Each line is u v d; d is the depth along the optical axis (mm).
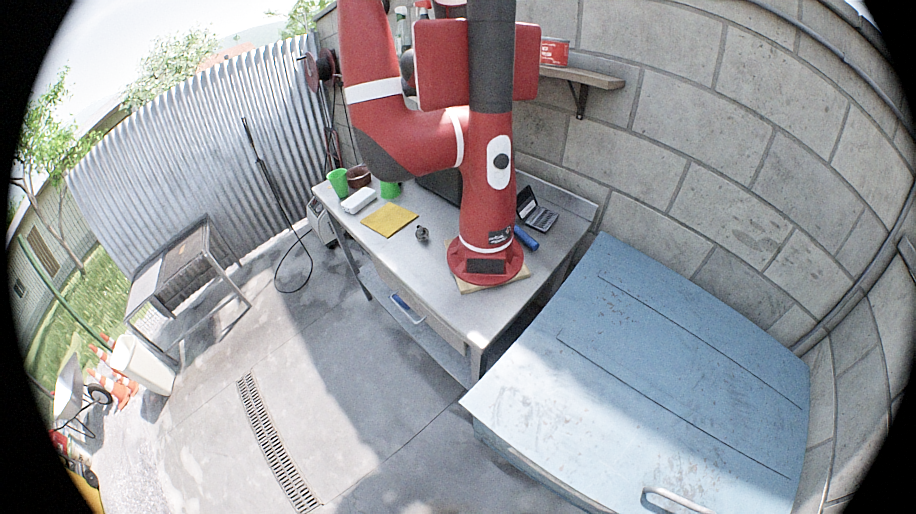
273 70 1359
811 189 248
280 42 1271
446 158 487
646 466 277
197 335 1276
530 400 407
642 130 589
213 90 1067
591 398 397
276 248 2027
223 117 1242
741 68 288
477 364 682
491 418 386
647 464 279
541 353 476
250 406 1020
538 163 920
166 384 836
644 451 299
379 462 921
